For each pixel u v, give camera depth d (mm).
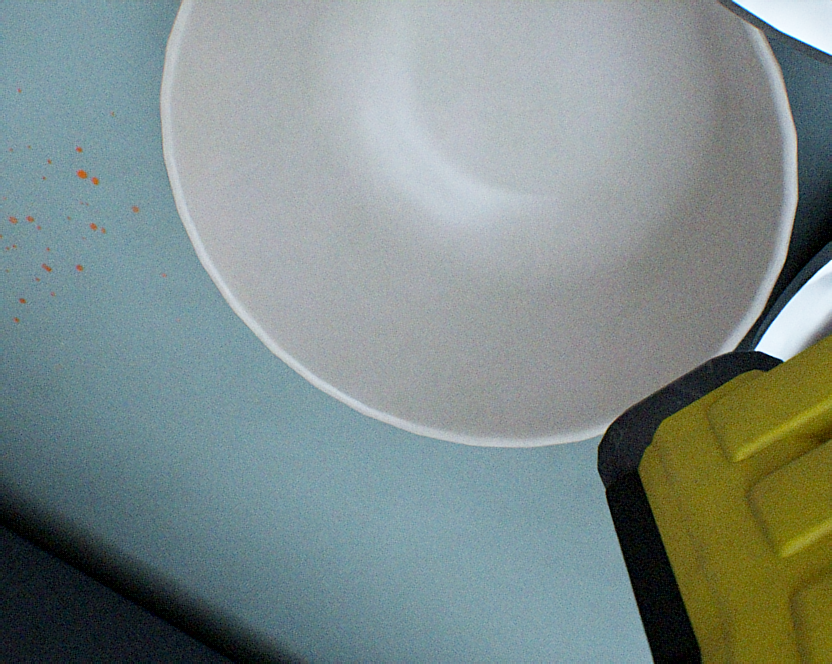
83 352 321
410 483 313
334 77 252
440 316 255
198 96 228
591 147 252
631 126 248
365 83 255
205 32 221
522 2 242
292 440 317
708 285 227
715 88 231
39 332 322
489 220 262
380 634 339
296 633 347
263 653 354
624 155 251
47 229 306
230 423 319
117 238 302
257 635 351
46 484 345
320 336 246
